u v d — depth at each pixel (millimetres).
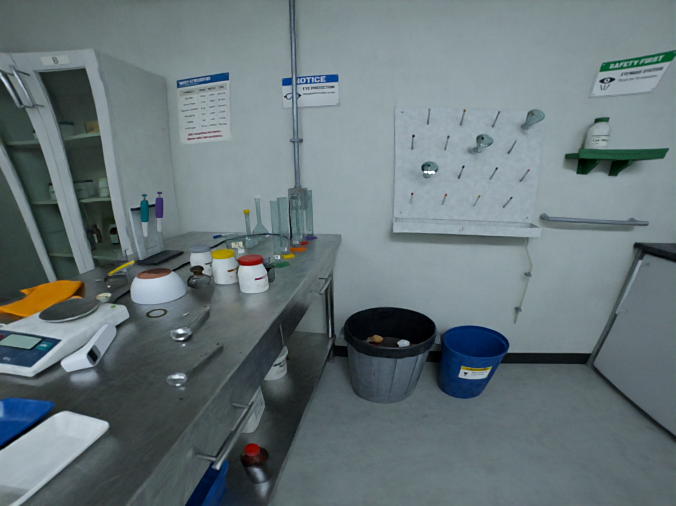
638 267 1159
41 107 1076
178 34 1202
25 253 1699
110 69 1010
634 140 1053
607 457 988
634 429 1094
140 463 295
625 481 923
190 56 1234
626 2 924
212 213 1535
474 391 1298
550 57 1000
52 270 1449
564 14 951
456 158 1217
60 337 482
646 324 1139
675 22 927
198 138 1387
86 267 1373
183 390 423
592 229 1220
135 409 374
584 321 1394
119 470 288
